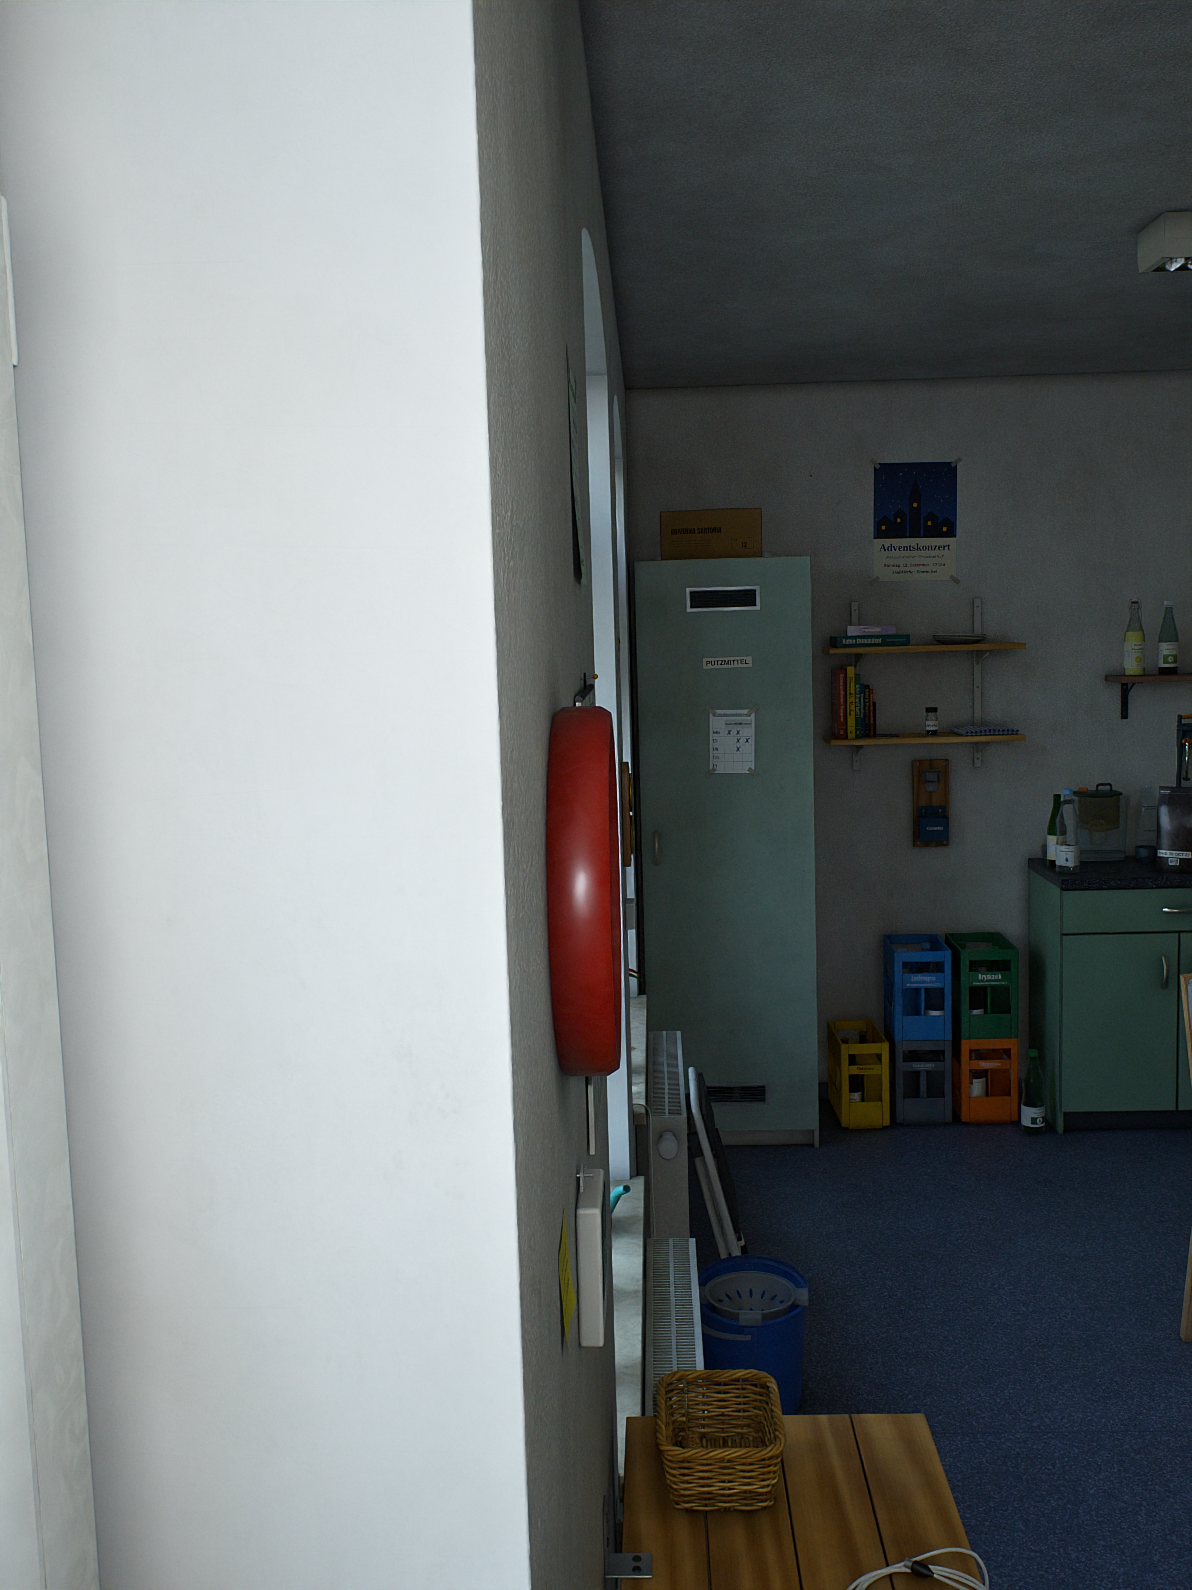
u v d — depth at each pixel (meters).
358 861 0.741
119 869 0.746
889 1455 1.797
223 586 0.728
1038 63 2.286
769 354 4.743
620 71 2.268
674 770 4.968
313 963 0.748
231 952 0.748
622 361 4.792
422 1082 0.753
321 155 0.704
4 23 0.702
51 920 0.700
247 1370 0.773
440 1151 0.756
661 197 2.949
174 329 0.715
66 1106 0.760
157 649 0.733
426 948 0.745
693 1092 3.936
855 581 5.421
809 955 5.022
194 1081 0.756
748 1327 3.289
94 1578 0.732
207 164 0.706
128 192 0.709
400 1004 0.748
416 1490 0.777
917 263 3.569
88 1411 0.778
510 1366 0.768
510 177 0.873
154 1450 0.779
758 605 4.897
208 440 0.721
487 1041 0.749
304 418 0.718
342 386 0.716
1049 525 5.377
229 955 0.749
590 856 1.008
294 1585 0.785
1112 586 5.394
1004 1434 3.301
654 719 4.951
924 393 5.340
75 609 0.732
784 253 3.432
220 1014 0.752
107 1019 0.754
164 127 0.705
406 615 0.727
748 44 2.176
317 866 0.742
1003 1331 3.774
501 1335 0.766
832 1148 5.106
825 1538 1.639
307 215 0.707
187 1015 0.753
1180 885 5.040
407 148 0.703
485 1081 0.751
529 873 0.882
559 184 1.397
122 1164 0.763
